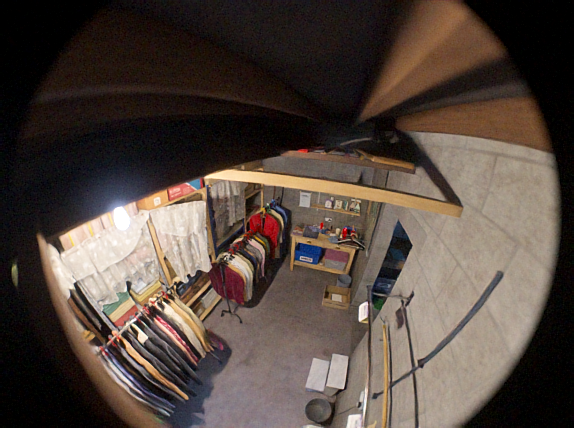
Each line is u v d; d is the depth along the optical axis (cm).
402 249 296.4
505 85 16.7
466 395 21.2
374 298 300.0
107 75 13.5
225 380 165.2
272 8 18.1
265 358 200.4
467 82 26.2
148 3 10.9
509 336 18.3
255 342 222.4
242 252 240.7
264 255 271.5
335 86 69.9
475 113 36.4
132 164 110.6
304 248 388.9
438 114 63.5
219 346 169.7
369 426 58.0
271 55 39.0
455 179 62.4
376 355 102.9
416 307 76.4
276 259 407.9
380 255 216.2
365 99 60.8
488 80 19.6
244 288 222.9
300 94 97.4
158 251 153.8
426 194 92.9
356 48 30.0
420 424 29.5
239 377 171.7
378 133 270.1
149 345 90.8
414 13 8.6
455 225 59.4
